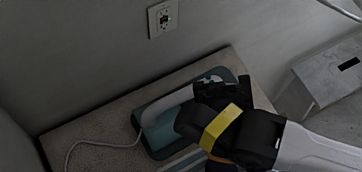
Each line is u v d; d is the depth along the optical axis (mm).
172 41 984
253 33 1188
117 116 1056
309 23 1349
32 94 874
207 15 962
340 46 1619
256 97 1086
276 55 1455
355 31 1693
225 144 637
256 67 1457
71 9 708
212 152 671
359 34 1643
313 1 1210
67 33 758
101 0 727
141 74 1050
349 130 1744
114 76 986
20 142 863
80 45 809
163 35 938
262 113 614
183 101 928
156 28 888
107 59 904
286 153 586
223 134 639
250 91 758
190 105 659
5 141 736
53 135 1032
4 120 810
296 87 1652
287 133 599
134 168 1002
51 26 719
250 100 766
